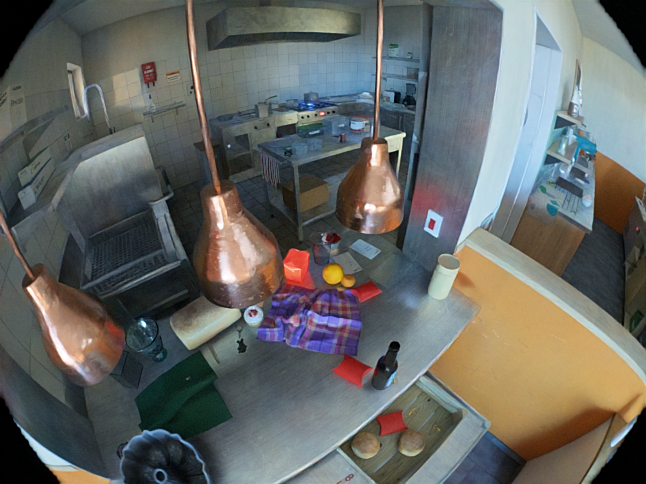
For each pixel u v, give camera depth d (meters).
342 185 0.641
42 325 0.246
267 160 2.363
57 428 0.296
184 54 2.885
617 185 2.594
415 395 0.795
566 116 1.283
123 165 1.246
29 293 0.224
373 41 4.354
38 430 0.198
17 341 0.377
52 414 0.314
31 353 0.436
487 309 0.980
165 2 2.047
